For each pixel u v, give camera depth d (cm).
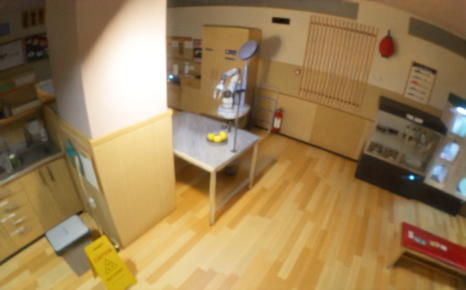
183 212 267.3
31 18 345.4
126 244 213.1
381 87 321.6
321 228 257.3
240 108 295.2
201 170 343.4
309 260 218.2
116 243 217.9
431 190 284.7
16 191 163.6
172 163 233.3
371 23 287.2
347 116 374.2
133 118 175.6
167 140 215.0
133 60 154.7
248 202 290.9
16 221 168.1
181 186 308.1
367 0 269.8
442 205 278.3
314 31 345.5
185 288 185.6
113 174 173.6
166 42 535.1
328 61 351.3
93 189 187.9
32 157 198.9
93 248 148.2
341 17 309.9
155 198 228.9
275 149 415.5
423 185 291.3
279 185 325.2
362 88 341.1
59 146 201.6
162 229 242.0
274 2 357.7
